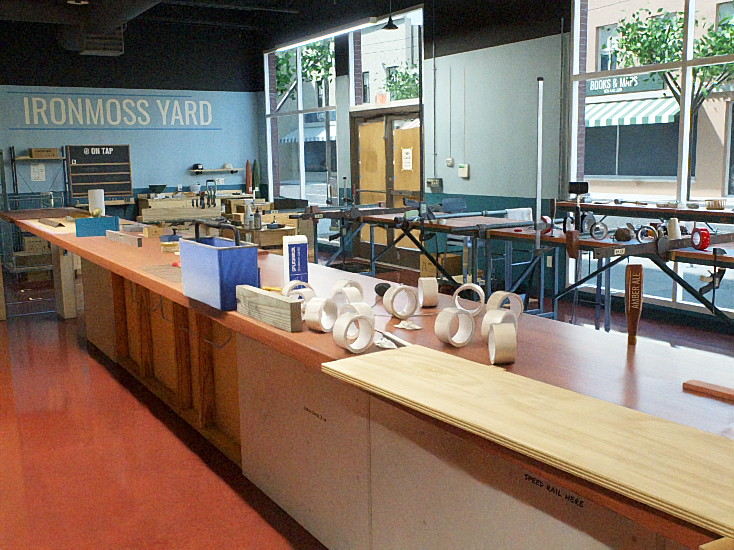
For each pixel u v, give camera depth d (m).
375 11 10.561
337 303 2.306
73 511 3.459
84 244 4.421
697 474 1.077
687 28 6.561
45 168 12.378
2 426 4.586
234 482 3.735
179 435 4.381
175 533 3.239
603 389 1.563
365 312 2.010
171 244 3.944
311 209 6.976
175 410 4.775
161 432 4.435
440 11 9.360
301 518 3.270
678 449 1.167
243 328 2.318
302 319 2.242
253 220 7.162
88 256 4.096
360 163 11.455
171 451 4.145
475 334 2.055
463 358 1.818
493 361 1.744
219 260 2.396
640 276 1.881
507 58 8.448
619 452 1.160
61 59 12.311
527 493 2.030
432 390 1.481
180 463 3.980
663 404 1.464
